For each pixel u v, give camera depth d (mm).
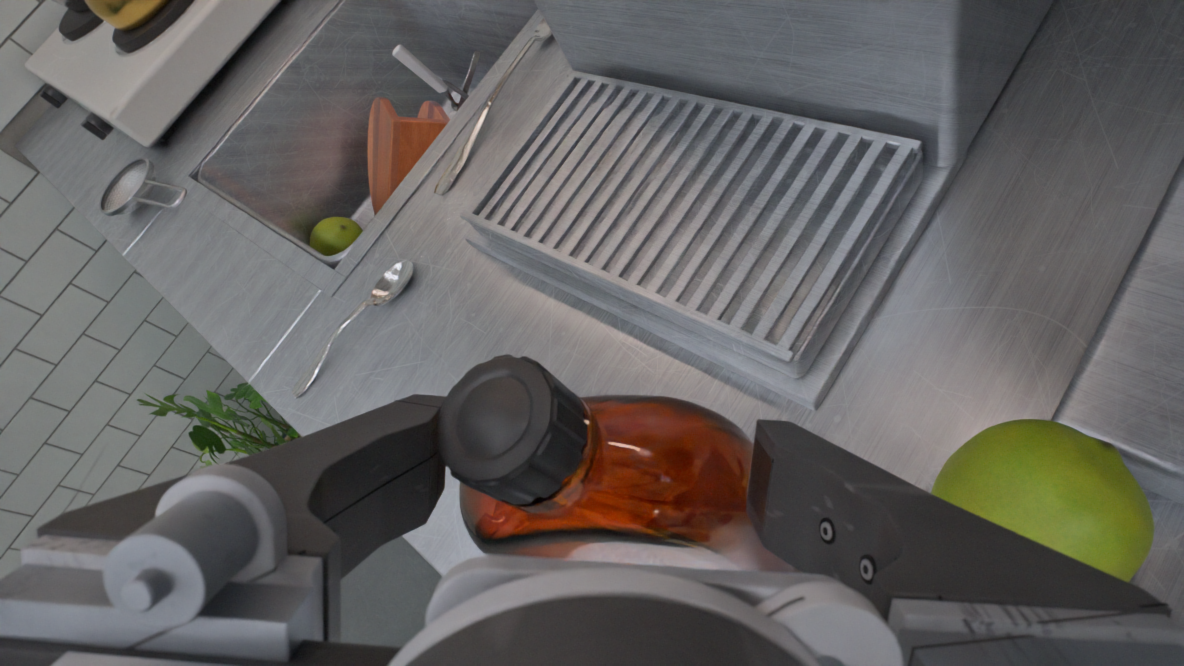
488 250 470
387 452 140
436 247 512
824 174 377
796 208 374
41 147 1019
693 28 374
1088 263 310
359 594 1474
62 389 1269
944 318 327
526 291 452
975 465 240
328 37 798
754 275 366
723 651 56
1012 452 232
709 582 71
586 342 411
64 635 81
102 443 1360
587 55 464
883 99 334
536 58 572
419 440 147
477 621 62
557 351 417
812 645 68
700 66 400
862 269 332
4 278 1137
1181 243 270
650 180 431
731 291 340
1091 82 351
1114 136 333
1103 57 355
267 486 89
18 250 1137
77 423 1311
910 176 333
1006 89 370
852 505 130
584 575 64
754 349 327
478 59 829
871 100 340
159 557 74
